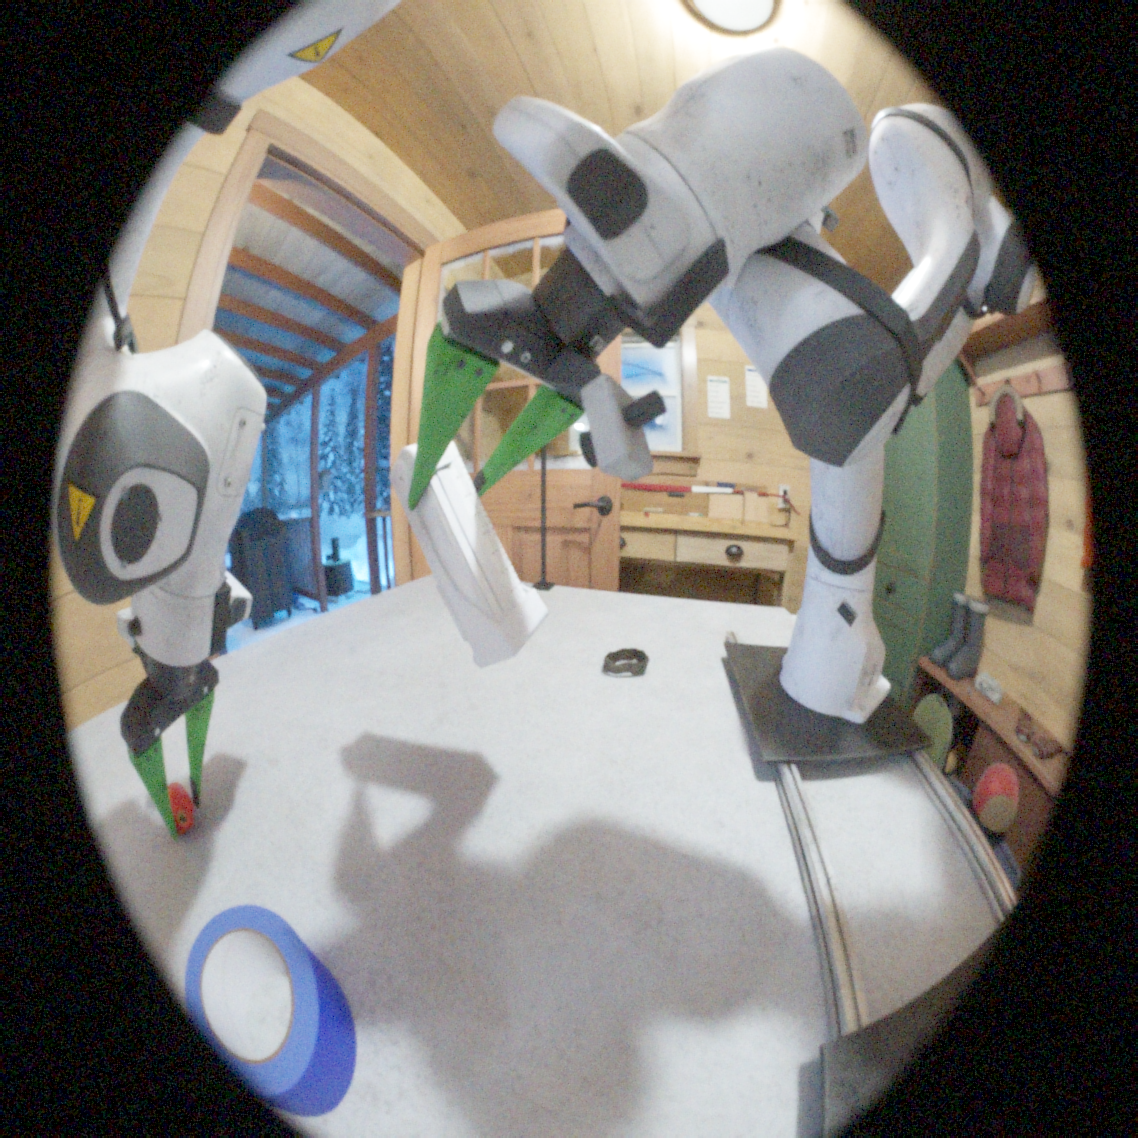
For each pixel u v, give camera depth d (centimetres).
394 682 43.1
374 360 201.3
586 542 113.7
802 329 10.8
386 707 37.0
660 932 14.5
